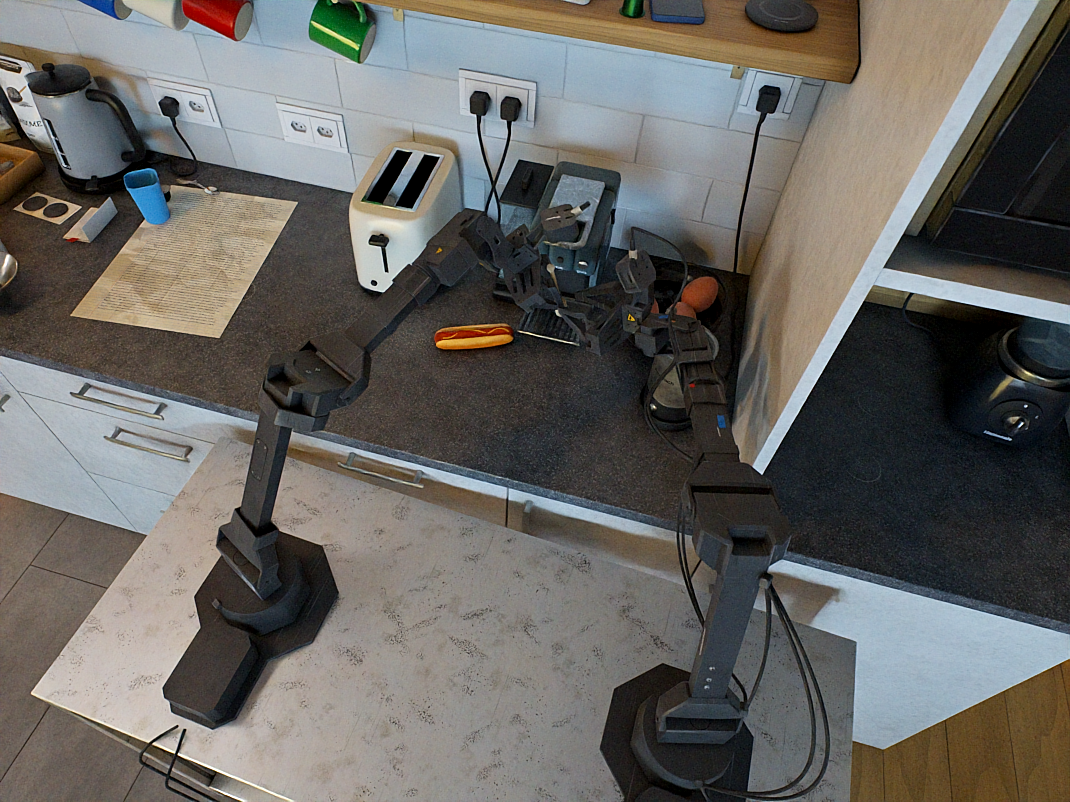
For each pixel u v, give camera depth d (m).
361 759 0.973
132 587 1.110
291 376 0.869
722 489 0.798
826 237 0.874
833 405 1.277
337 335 0.917
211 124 1.551
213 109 1.518
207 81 1.478
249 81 1.448
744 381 1.220
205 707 0.956
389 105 1.402
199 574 1.126
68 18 1.450
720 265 1.481
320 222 1.536
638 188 1.393
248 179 1.619
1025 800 1.721
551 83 1.276
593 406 1.256
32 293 1.376
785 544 0.743
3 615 1.906
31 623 1.896
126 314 1.350
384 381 1.274
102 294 1.380
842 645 1.093
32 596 1.940
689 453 1.202
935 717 1.458
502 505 1.264
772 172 1.292
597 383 1.289
